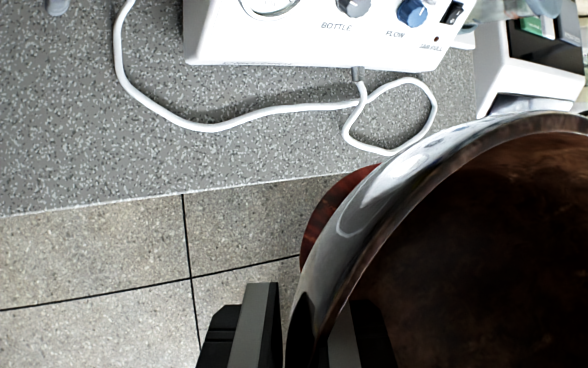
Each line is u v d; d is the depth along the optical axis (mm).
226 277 1466
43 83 368
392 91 597
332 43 453
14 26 345
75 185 395
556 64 828
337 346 75
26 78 359
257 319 85
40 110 370
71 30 377
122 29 404
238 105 480
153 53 424
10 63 348
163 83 433
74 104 387
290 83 511
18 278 1103
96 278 1235
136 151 425
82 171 398
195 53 398
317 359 75
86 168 400
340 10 417
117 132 413
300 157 527
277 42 422
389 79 592
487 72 749
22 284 1110
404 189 75
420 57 531
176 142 447
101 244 1238
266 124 500
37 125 370
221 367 76
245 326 83
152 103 422
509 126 76
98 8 388
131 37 410
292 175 523
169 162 445
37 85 365
